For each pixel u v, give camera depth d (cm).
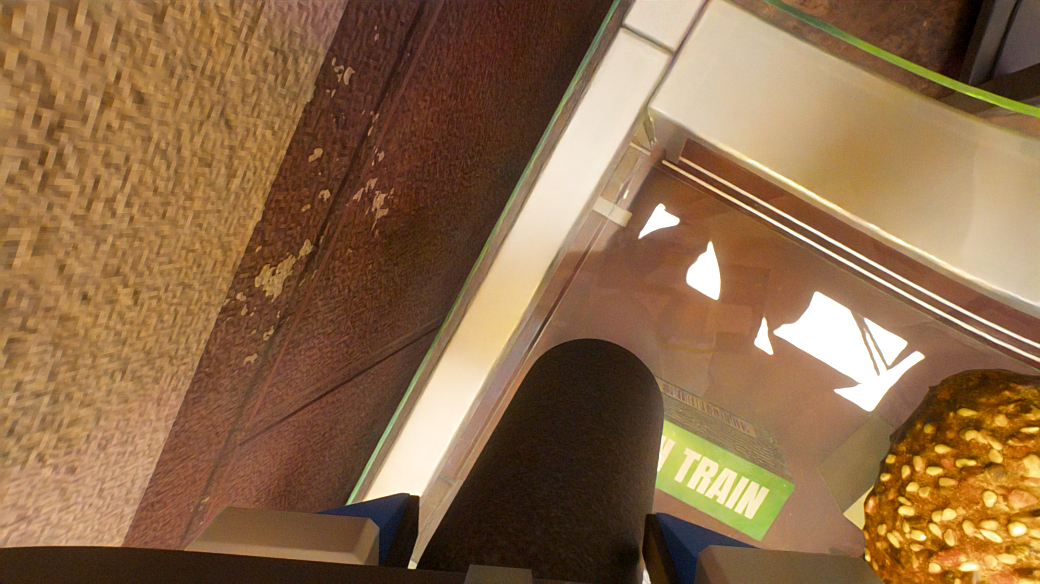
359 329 24.3
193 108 10.4
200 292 13.4
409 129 18.4
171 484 17.1
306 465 28.1
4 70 7.6
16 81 7.8
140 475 15.4
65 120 8.5
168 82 9.6
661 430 19.7
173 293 12.6
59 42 7.9
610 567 10.8
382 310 25.6
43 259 9.4
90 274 10.3
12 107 7.9
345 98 14.4
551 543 10.4
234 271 14.2
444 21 16.7
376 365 29.4
